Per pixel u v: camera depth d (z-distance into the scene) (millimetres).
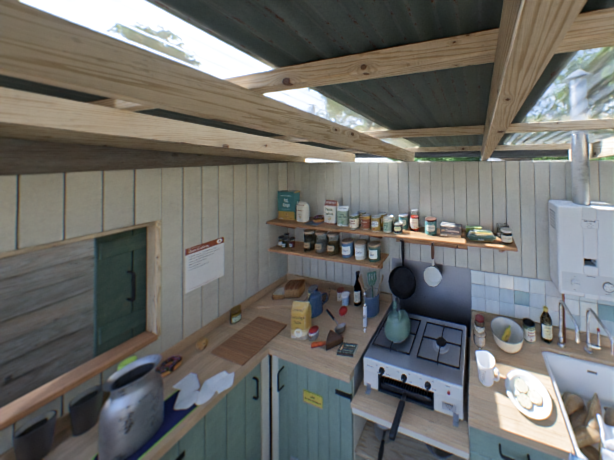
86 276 1402
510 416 942
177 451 917
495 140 704
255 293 1734
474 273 1509
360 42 423
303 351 1272
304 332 1348
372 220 1547
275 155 1954
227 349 1279
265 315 1566
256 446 1237
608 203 1287
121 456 817
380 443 1183
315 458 1211
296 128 668
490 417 939
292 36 419
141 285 1215
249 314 1578
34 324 1232
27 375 1213
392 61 411
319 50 437
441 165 1599
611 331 1270
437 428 1020
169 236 1258
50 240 908
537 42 192
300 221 1797
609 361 1182
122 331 1140
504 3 245
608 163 1290
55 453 846
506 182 1460
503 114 412
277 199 1941
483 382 1068
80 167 980
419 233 1496
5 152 825
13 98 555
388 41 408
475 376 1113
